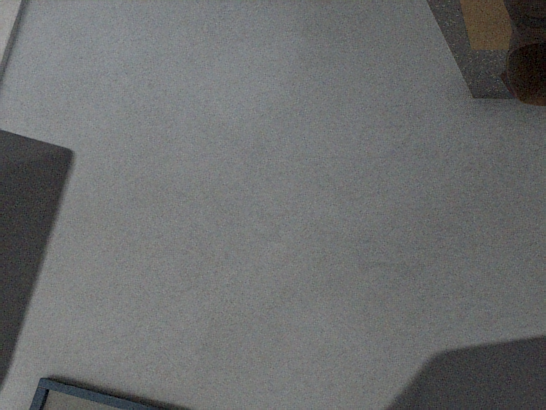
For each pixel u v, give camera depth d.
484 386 0.061
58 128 1.304
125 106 1.241
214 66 1.170
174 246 1.145
